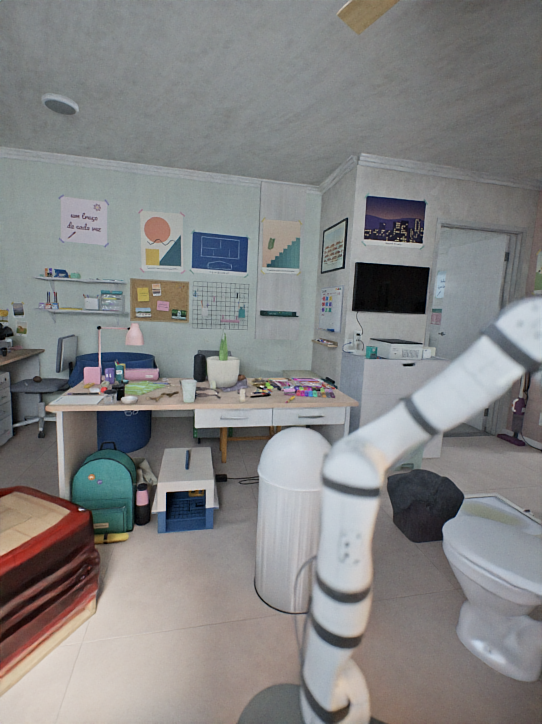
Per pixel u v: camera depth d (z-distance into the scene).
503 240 3.731
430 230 3.355
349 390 3.164
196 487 1.970
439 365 3.036
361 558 0.528
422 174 3.259
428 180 3.279
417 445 2.872
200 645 1.334
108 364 2.774
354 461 0.505
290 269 3.975
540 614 1.544
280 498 1.438
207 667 1.254
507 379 0.446
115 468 1.902
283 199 3.851
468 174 3.311
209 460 2.225
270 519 1.478
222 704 1.140
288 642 1.362
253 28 1.736
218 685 1.196
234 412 1.931
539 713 1.156
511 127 2.531
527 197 3.521
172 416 3.990
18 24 1.779
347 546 0.522
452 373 0.481
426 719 1.124
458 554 1.323
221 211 3.792
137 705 1.126
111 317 3.715
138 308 3.749
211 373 2.212
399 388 2.987
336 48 1.844
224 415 1.922
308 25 1.703
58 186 3.447
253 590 1.603
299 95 2.265
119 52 1.947
